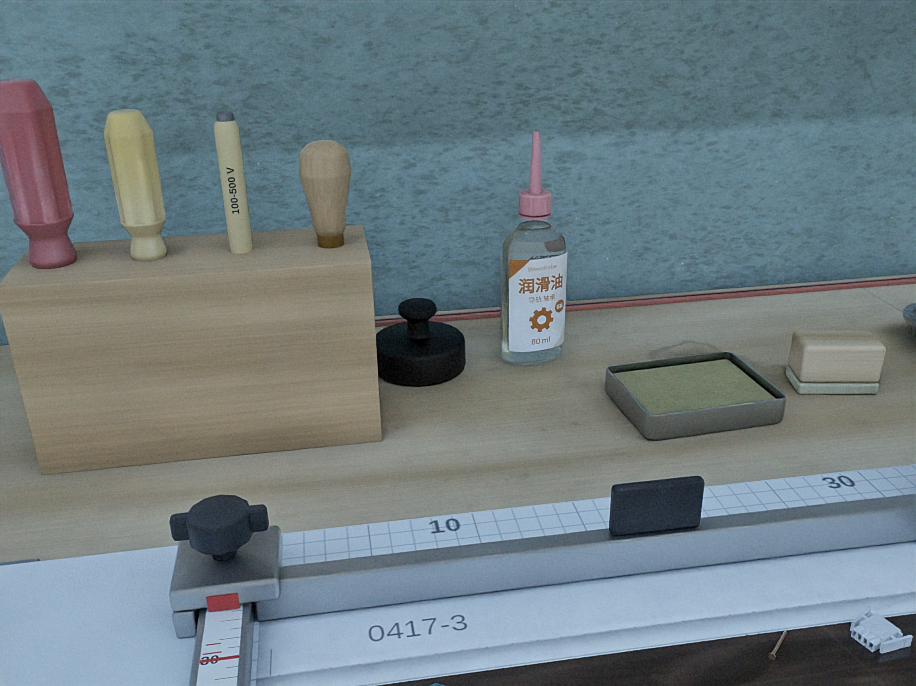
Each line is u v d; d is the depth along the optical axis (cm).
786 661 33.5
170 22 59.8
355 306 48.5
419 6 62.0
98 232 64.8
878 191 73.7
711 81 67.6
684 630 35.1
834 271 76.2
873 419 53.7
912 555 39.1
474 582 36.8
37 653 34.7
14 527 45.2
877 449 50.6
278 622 35.9
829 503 39.4
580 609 36.3
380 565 36.0
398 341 59.5
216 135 46.7
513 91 65.4
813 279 76.2
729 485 44.3
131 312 46.6
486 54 64.0
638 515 37.0
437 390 58.1
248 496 47.3
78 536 44.4
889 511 38.9
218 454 50.8
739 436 52.1
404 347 58.7
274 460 50.6
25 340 46.3
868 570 38.2
